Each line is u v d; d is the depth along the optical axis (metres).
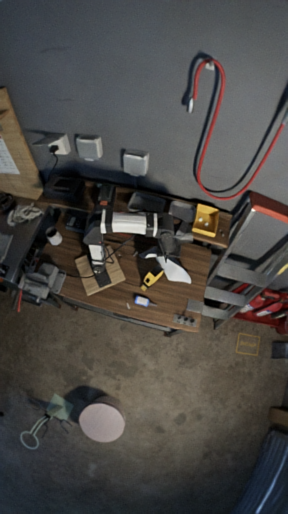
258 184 0.718
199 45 0.321
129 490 1.094
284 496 0.592
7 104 0.537
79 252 1.107
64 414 1.384
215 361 1.643
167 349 1.675
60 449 1.236
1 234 1.061
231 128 0.546
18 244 1.052
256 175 0.683
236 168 0.690
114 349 1.653
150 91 0.501
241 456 1.245
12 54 0.350
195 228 0.852
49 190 0.848
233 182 0.757
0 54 0.335
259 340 1.719
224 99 0.460
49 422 1.339
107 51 0.381
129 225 0.650
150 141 0.691
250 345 1.700
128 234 1.163
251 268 1.343
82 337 1.674
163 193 0.942
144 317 0.991
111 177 0.924
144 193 0.913
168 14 0.246
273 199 0.755
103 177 0.935
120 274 1.054
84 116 0.629
